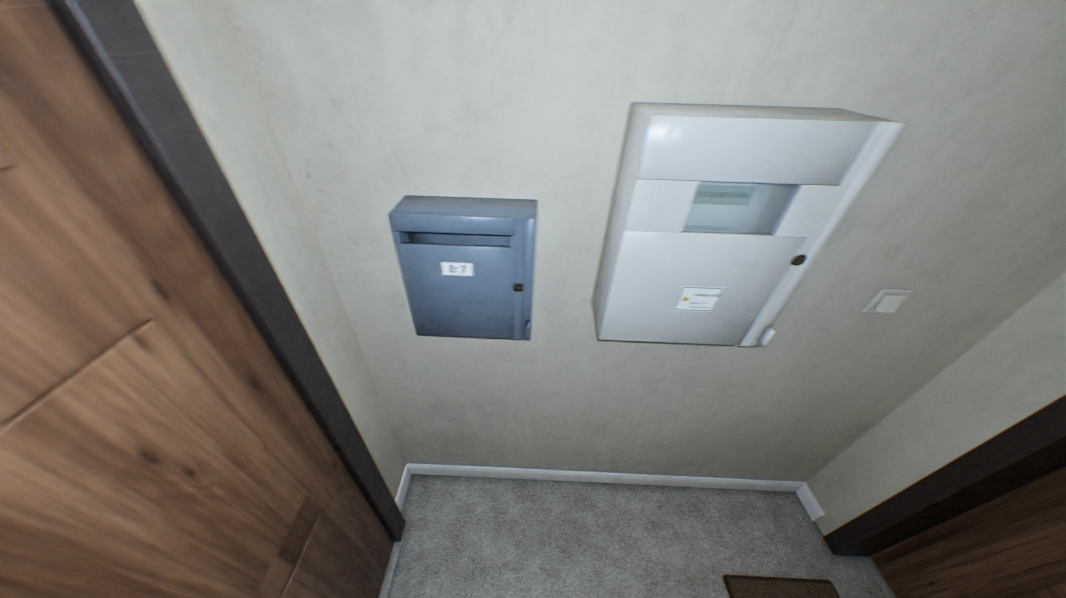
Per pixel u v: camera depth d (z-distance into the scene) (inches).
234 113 23.73
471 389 48.18
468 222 27.32
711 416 50.12
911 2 21.38
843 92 24.48
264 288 24.59
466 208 28.30
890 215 30.05
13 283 13.05
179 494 19.51
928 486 42.90
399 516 54.69
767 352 41.34
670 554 55.01
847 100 24.78
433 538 56.06
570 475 62.44
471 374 46.08
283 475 28.07
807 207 23.93
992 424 37.58
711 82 24.40
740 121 20.73
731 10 21.93
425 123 26.78
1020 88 23.95
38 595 13.89
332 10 22.67
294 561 30.31
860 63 23.40
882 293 34.96
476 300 32.37
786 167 22.30
